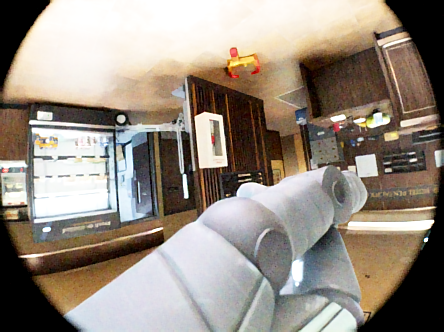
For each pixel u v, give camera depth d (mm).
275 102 3810
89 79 2233
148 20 1502
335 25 1725
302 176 75
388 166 3427
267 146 3481
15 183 2405
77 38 1540
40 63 1733
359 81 2213
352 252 2803
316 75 2600
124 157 5940
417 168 3020
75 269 3034
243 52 2106
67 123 2748
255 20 1636
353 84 2265
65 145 3210
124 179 6044
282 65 2448
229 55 2139
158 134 4638
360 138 3501
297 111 4453
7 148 2232
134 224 3938
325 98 2522
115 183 3126
